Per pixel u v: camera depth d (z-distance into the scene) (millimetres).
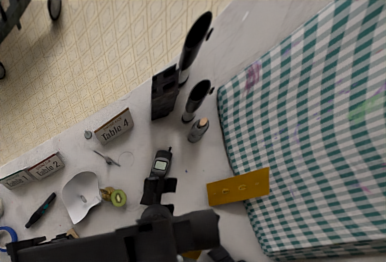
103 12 1381
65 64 1477
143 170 720
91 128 758
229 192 628
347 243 600
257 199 625
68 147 794
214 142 648
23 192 880
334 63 588
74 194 798
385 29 579
